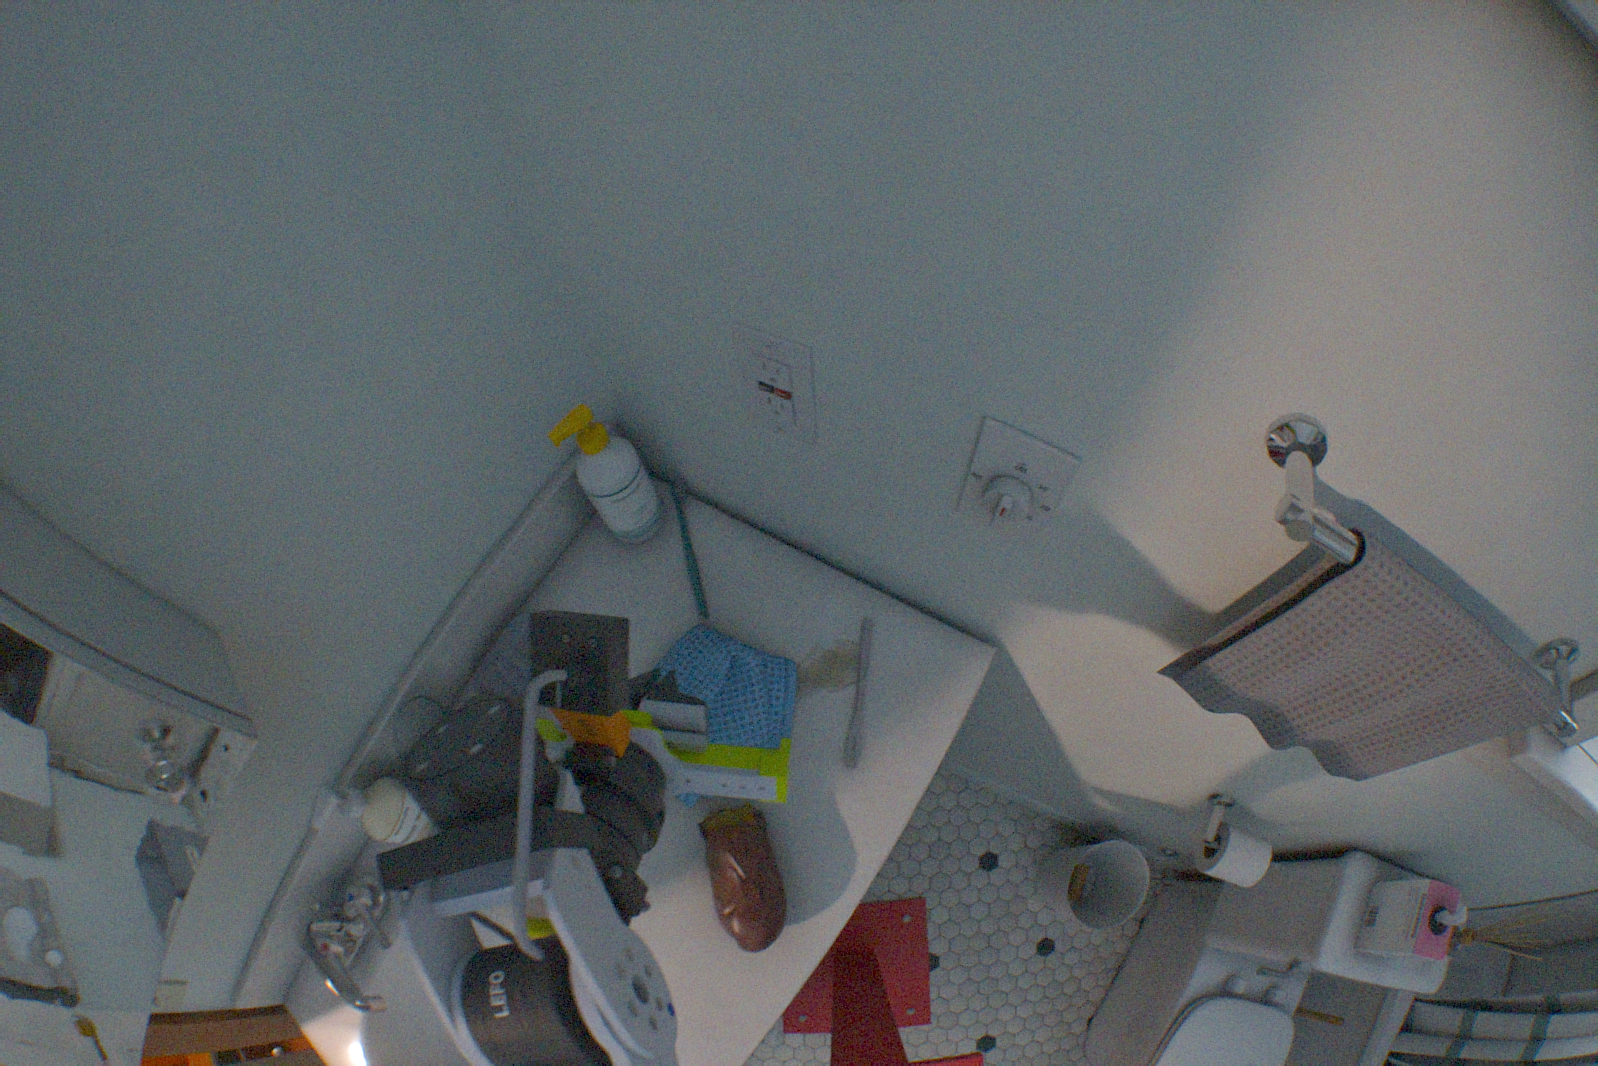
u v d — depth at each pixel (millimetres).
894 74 190
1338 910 407
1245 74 108
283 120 175
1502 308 83
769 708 531
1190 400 241
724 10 189
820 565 637
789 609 611
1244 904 626
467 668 567
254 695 314
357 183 254
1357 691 217
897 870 1180
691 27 204
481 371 457
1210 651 319
